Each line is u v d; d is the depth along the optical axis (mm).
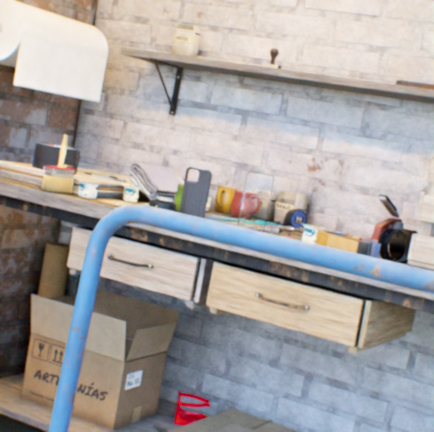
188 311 3358
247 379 3241
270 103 3212
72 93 3137
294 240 1096
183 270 2533
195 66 3194
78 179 2822
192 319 3346
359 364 3052
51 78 3026
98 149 3553
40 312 2952
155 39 3441
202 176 2562
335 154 3102
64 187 2781
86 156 3575
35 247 3531
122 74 3502
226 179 3288
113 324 2823
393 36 3010
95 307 3231
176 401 3372
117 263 2635
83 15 3502
